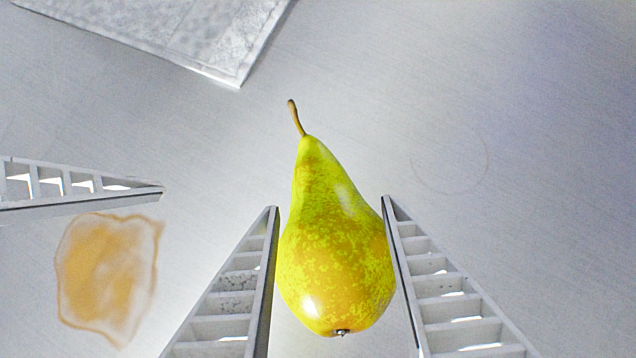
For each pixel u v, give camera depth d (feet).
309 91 1.196
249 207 1.115
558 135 1.130
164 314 1.049
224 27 1.251
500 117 1.151
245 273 0.553
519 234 1.063
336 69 1.211
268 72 1.218
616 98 1.152
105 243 1.103
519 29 1.224
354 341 1.014
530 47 1.206
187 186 1.138
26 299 1.072
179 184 1.140
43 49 1.285
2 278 1.090
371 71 1.205
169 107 1.203
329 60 1.220
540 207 1.079
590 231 1.055
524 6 1.246
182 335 0.471
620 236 1.046
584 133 1.128
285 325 1.031
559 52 1.199
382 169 1.126
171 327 1.040
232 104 1.196
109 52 1.266
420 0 1.264
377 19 1.251
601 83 1.167
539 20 1.231
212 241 1.095
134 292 1.067
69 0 1.314
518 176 1.104
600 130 1.128
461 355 0.402
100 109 1.214
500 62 1.197
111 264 1.089
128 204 0.601
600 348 0.974
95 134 1.193
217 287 0.545
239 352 0.451
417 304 0.470
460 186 1.104
